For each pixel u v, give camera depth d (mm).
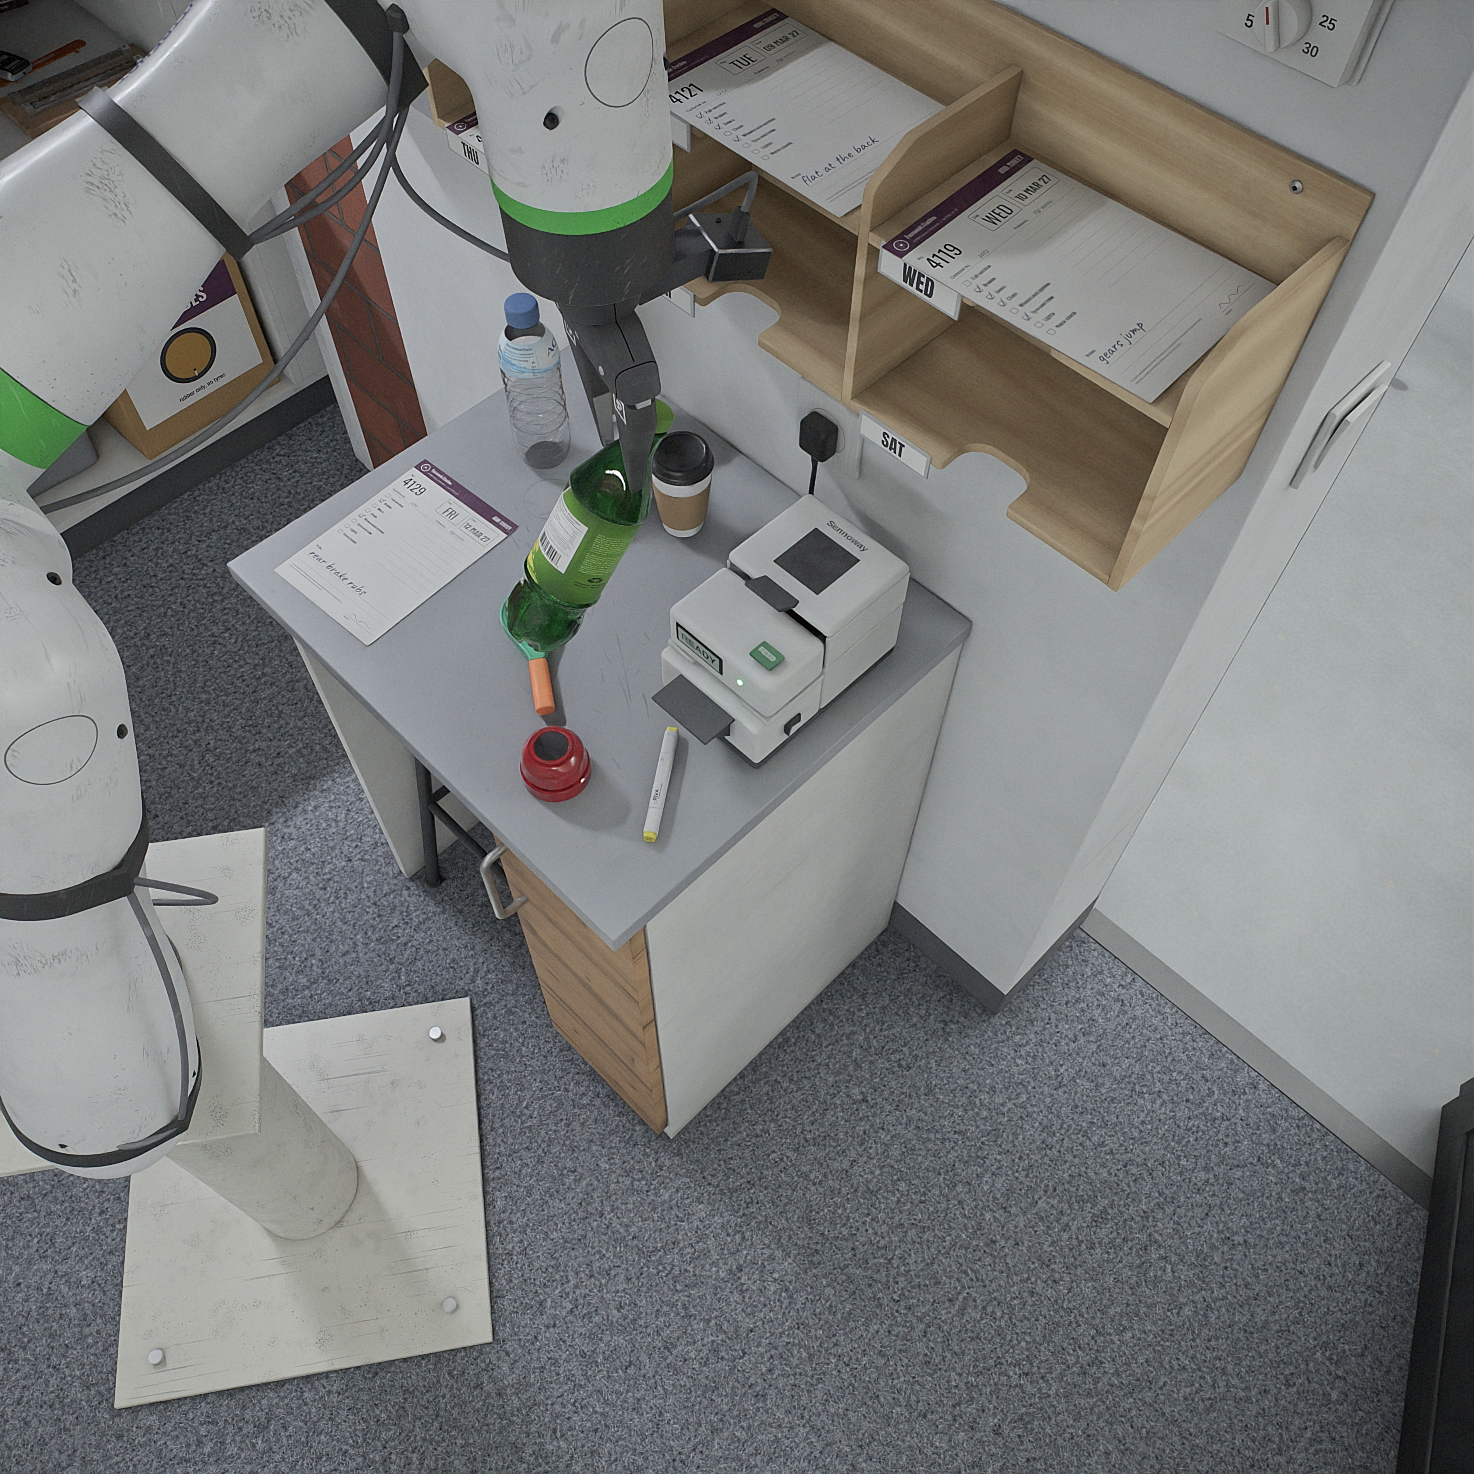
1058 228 873
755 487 1432
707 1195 1769
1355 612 2313
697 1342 1672
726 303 1313
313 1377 1644
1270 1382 1655
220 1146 1364
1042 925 1653
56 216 660
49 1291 1693
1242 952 1966
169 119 673
